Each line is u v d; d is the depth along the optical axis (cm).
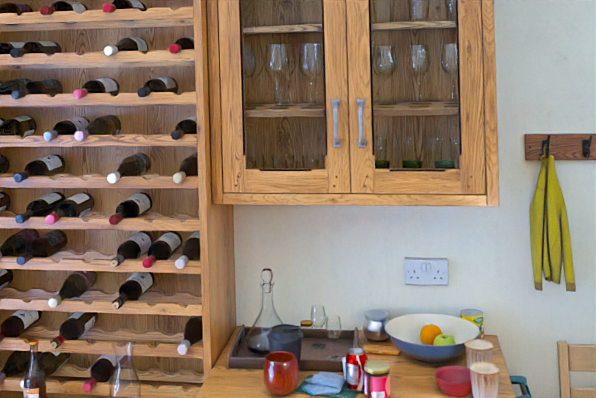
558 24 280.8
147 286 284.8
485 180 253.8
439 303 289.3
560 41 280.8
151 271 266.5
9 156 307.1
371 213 293.1
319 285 296.8
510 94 284.0
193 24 281.7
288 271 298.8
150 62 284.7
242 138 267.2
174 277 296.4
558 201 273.6
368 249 293.5
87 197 293.1
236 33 267.0
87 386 267.2
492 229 285.7
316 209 296.6
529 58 282.7
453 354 255.9
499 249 285.4
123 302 267.9
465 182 254.8
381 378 235.8
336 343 279.8
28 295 294.1
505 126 284.4
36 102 272.7
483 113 253.5
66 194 303.3
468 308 287.6
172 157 295.8
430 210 289.4
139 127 297.9
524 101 283.2
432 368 258.2
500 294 285.6
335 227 295.5
